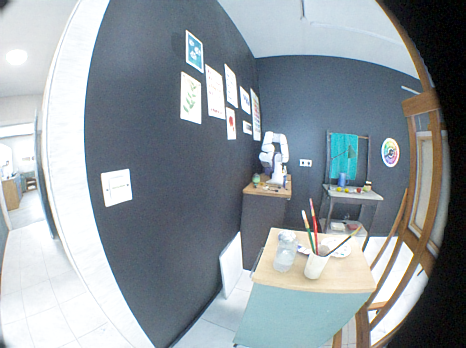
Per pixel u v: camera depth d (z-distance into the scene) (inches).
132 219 17.30
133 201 17.38
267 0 26.98
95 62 10.89
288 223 81.78
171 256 23.68
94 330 23.56
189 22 21.88
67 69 8.31
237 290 45.37
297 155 74.17
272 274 17.88
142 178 18.35
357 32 19.27
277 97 73.98
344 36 27.22
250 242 53.32
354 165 53.05
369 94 39.50
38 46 27.79
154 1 13.85
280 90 71.96
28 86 53.09
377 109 38.39
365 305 12.71
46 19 16.73
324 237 23.29
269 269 19.05
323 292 12.07
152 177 19.70
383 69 25.84
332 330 9.70
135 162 17.30
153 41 16.31
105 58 11.66
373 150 45.42
